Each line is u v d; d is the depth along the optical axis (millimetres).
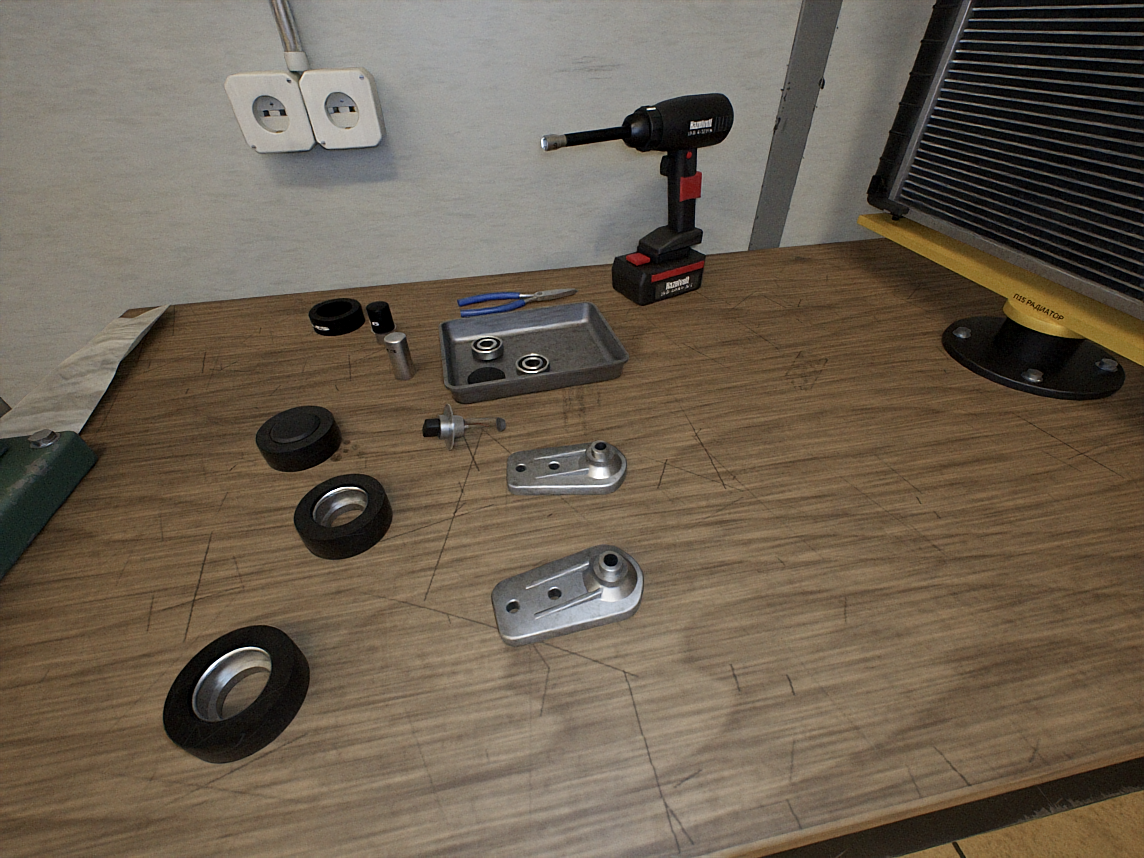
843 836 796
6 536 378
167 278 727
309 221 713
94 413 533
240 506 425
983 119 577
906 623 331
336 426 479
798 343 613
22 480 400
